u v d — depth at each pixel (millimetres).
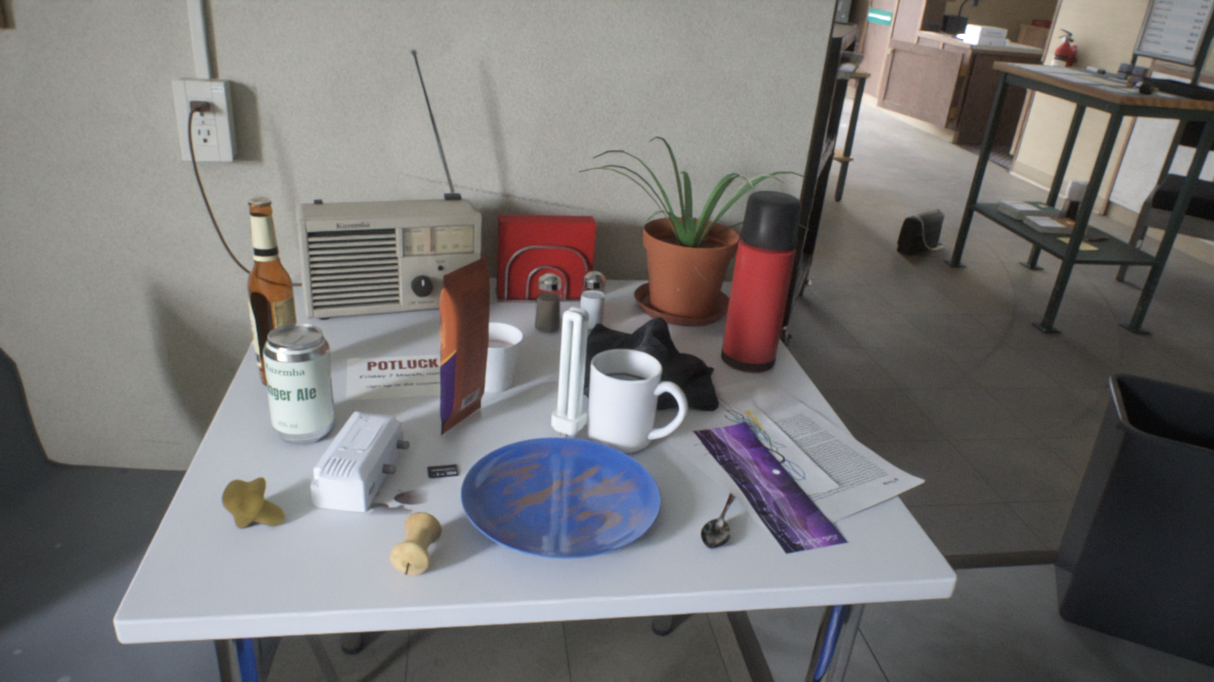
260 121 1236
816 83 1344
